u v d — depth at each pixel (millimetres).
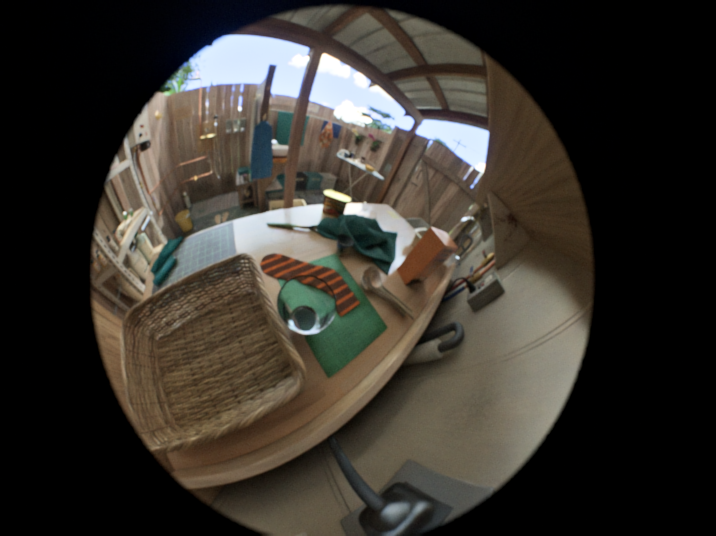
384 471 79
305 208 508
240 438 99
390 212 780
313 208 525
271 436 124
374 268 377
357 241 454
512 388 53
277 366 200
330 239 441
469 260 776
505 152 64
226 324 201
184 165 841
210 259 256
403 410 198
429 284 487
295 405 172
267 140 953
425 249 345
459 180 1130
